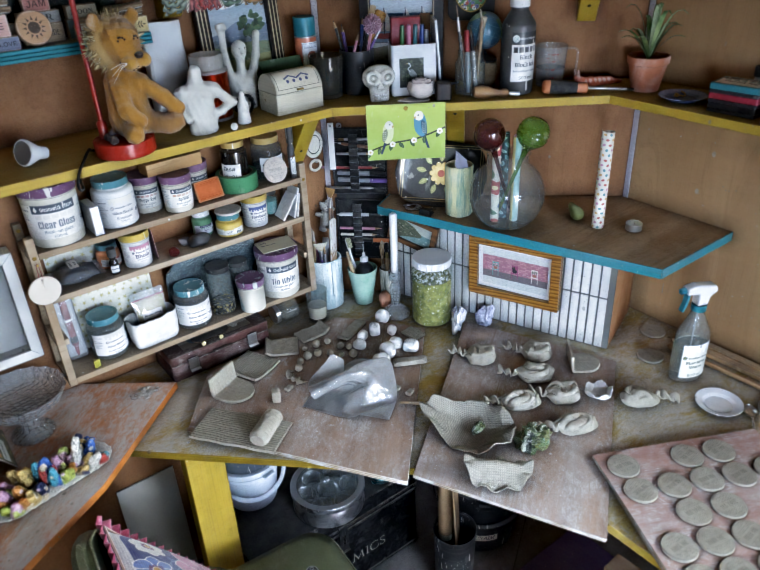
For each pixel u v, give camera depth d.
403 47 1.591
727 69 1.530
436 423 1.504
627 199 1.829
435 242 1.893
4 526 1.333
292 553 1.619
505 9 1.668
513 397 1.575
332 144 1.847
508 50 1.564
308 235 1.833
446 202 1.776
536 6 1.656
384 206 1.858
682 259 1.531
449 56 1.737
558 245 1.616
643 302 1.913
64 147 1.407
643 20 1.641
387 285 2.005
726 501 1.303
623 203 1.808
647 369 1.701
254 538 1.867
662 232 1.652
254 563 1.603
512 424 1.487
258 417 1.576
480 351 1.718
